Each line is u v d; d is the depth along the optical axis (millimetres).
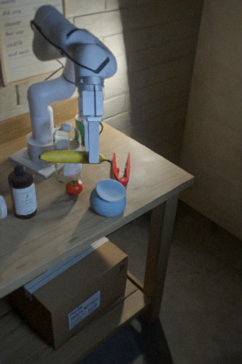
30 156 1470
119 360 1827
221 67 2108
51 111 1398
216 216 2566
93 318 1764
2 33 1385
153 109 2176
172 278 2217
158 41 1949
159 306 1952
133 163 1524
